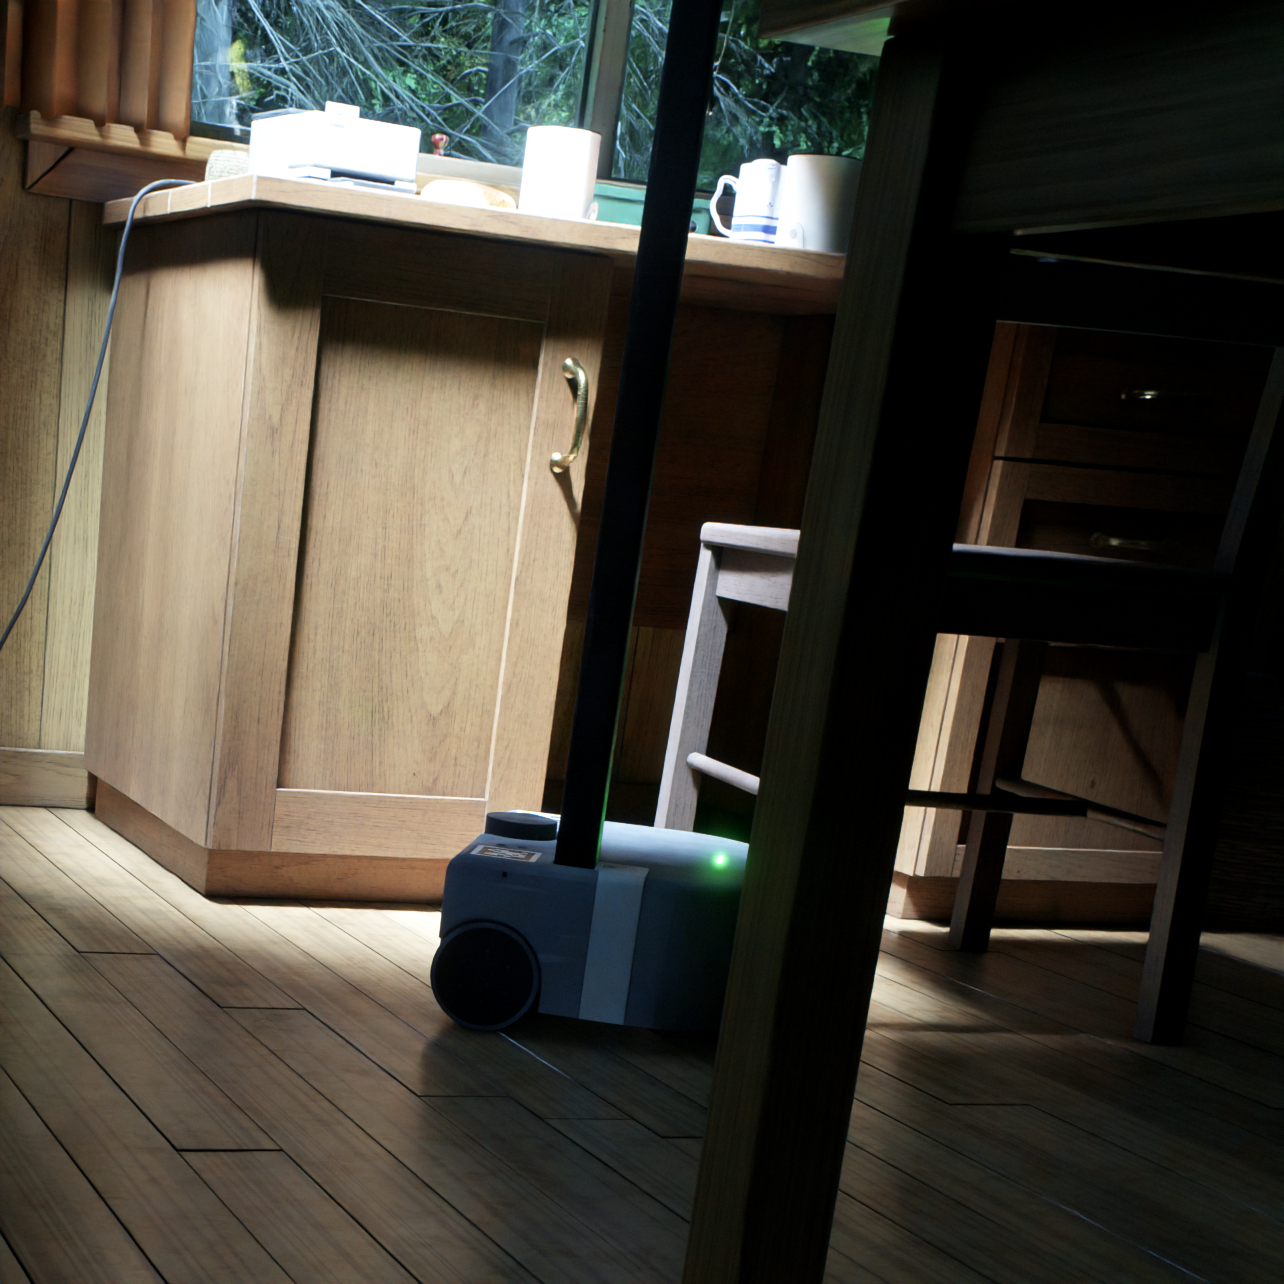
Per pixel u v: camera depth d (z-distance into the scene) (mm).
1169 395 2793
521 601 2647
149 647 2832
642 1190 1748
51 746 3154
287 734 2610
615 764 3438
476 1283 1509
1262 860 3141
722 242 2579
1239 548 2318
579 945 2142
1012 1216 1780
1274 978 2841
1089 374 2809
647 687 3419
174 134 2900
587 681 2099
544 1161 1793
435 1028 2174
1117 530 2883
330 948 2474
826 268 2627
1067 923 3084
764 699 3275
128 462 2916
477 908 2154
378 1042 2099
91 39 2847
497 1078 2019
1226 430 2891
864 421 1234
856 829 1289
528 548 2632
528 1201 1690
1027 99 1147
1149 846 3034
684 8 1955
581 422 2562
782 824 1303
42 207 2960
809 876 1288
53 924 2443
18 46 2828
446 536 2605
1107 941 2980
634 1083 2050
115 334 2969
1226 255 1282
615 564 2070
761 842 1323
